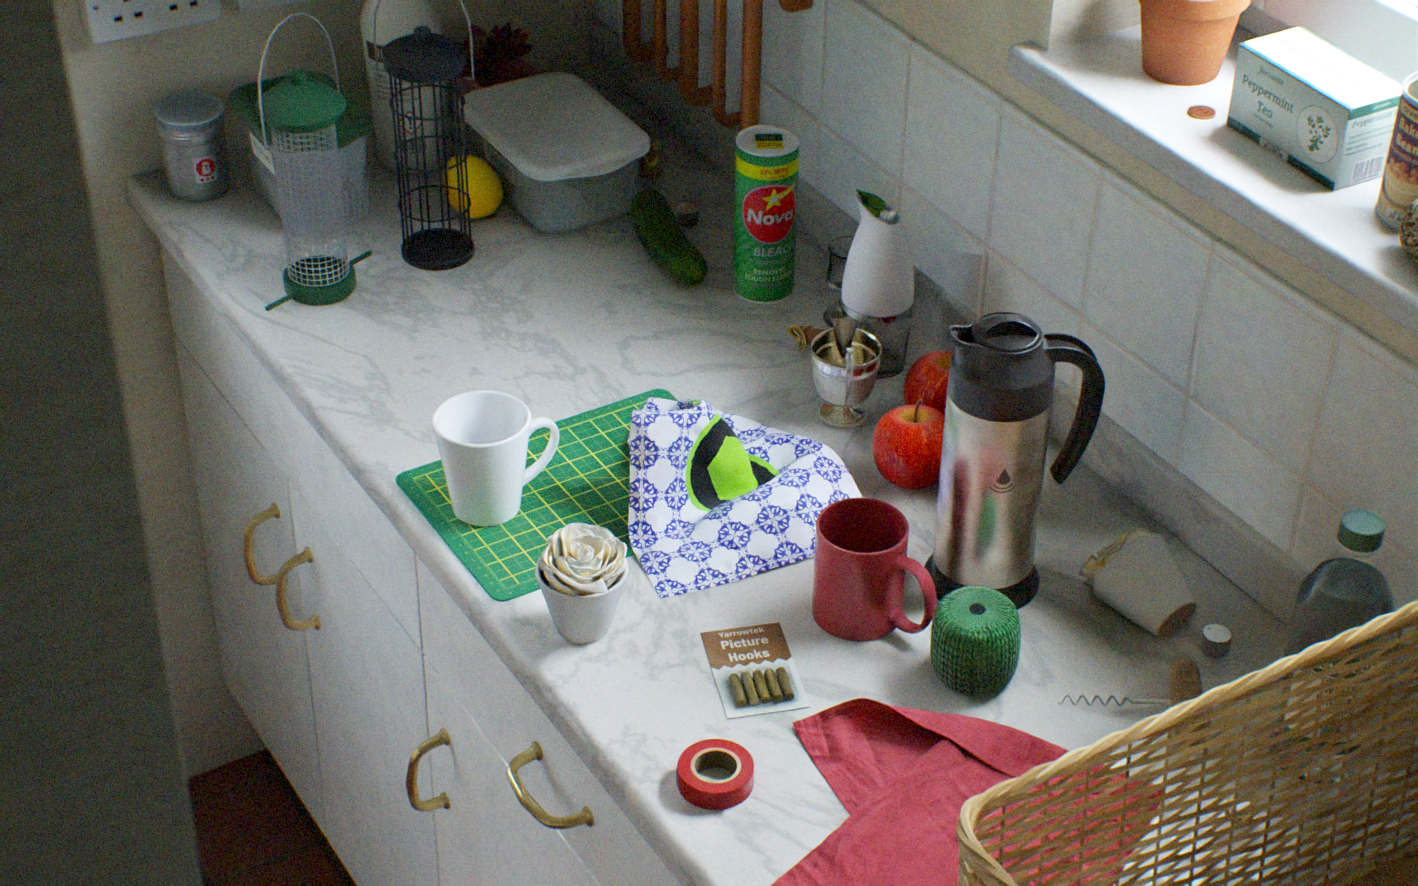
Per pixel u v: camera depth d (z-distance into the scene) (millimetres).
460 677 2233
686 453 2139
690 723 1931
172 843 674
